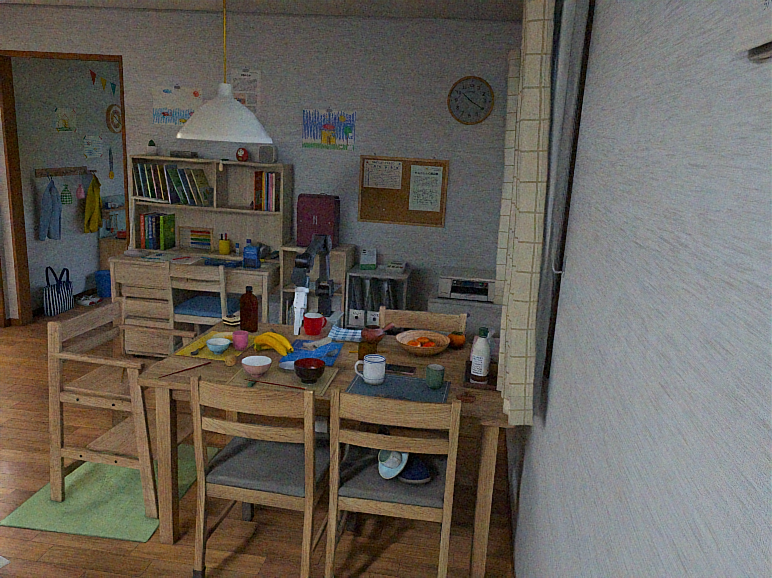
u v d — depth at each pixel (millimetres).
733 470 577
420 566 2506
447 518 2171
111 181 6333
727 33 691
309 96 4375
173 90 4507
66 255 5745
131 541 2561
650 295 896
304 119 4412
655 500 794
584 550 1192
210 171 4577
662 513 763
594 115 1518
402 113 4307
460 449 3476
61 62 5462
